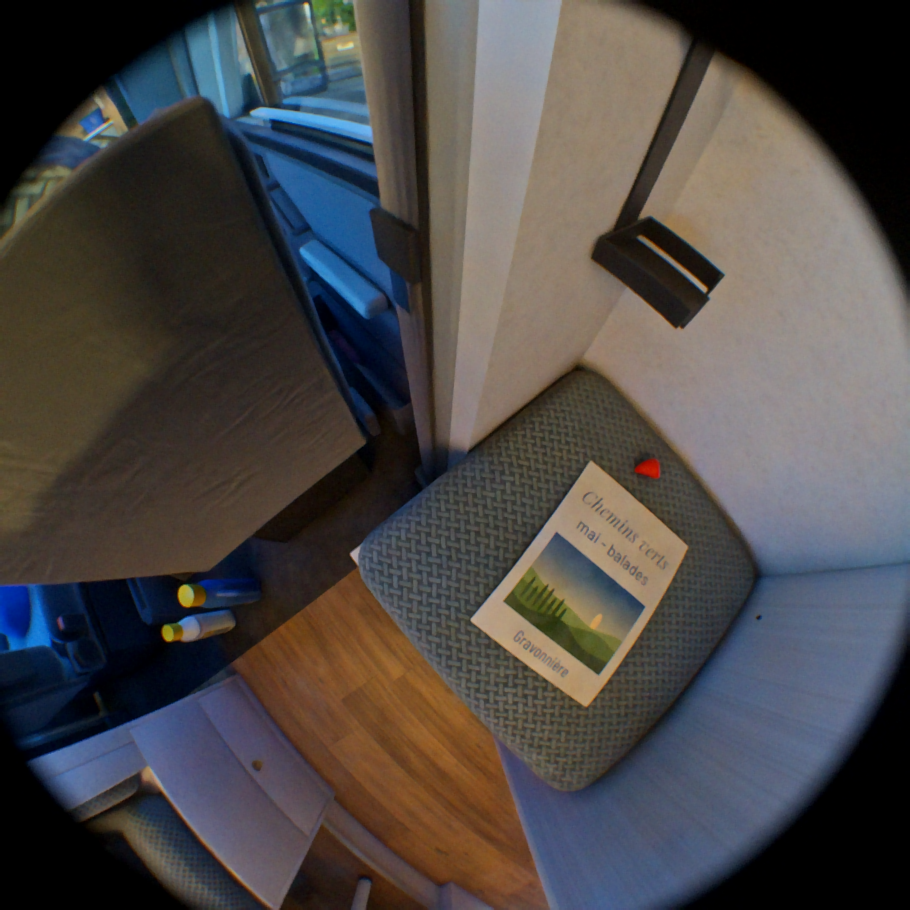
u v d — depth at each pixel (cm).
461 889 54.3
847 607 19.5
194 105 6.6
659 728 32.7
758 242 18.0
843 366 16.4
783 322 20.5
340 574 90.6
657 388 42.3
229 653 82.2
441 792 69.3
